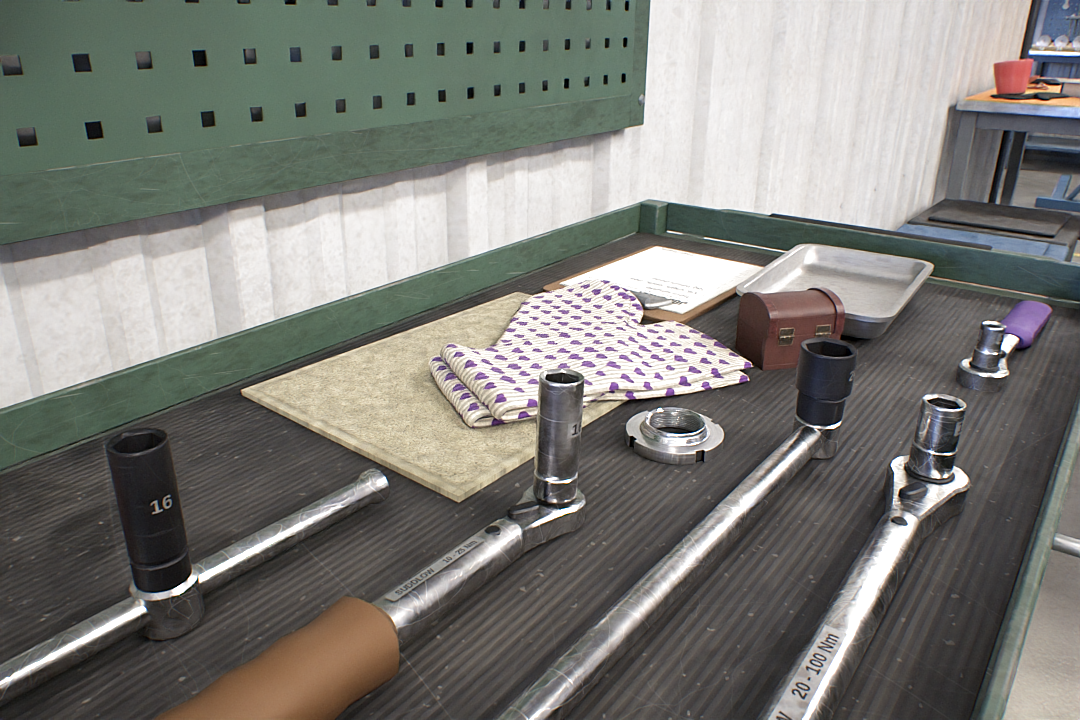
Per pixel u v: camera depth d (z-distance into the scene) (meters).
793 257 0.821
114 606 0.340
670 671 0.338
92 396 0.509
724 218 0.971
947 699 0.326
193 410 0.551
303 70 0.605
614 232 0.969
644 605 0.344
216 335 0.646
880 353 0.660
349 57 0.636
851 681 0.334
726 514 0.406
